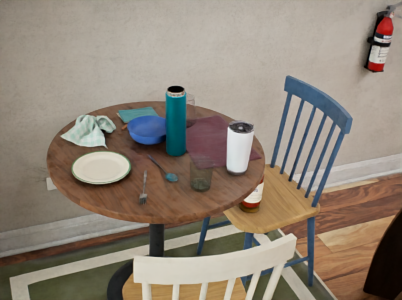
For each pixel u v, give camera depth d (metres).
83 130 1.930
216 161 1.836
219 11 2.225
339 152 2.979
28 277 2.312
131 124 1.942
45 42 2.007
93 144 1.877
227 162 1.769
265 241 2.611
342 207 2.899
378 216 2.848
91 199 1.612
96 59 2.123
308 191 2.167
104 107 2.250
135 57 2.185
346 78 2.706
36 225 2.428
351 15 2.507
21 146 2.194
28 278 2.307
